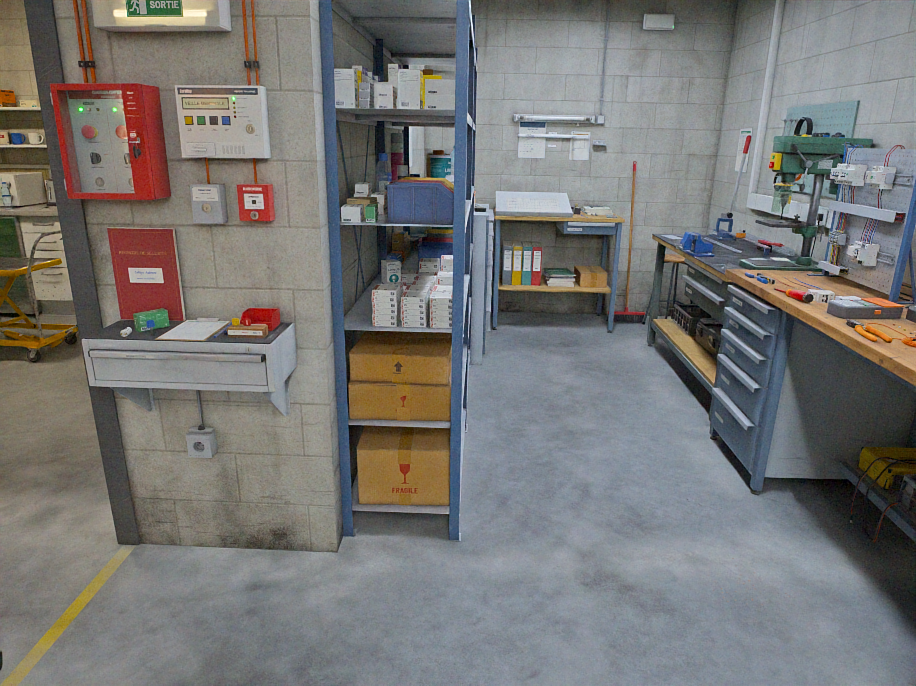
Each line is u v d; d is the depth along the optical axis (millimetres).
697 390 3943
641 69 5010
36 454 2992
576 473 2926
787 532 2497
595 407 3663
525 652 1887
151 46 1806
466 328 3185
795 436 2710
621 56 4986
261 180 1916
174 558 2276
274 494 2263
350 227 2407
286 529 2308
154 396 2158
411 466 2378
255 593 2110
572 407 3657
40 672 1767
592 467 2983
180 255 1999
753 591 2160
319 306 2035
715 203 5209
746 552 2370
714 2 4838
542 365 4337
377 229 3011
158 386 1887
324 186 1993
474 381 4025
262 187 1874
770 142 4217
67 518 2495
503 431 3338
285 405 2136
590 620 2020
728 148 4953
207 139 1827
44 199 5416
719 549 2386
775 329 2571
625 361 4447
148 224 1971
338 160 2174
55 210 4962
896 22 2907
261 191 1878
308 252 1981
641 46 4957
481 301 4174
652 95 5068
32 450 3029
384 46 3003
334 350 2187
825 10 3539
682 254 3879
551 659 1863
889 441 2702
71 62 1827
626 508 2650
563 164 5263
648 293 5581
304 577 2195
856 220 2669
